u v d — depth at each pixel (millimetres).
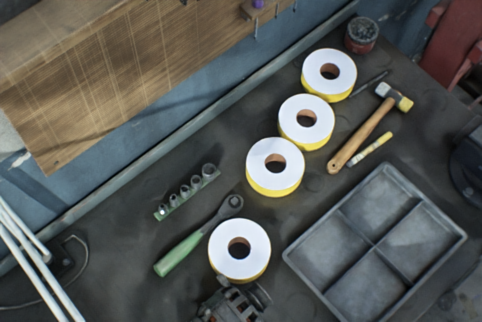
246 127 1532
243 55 1454
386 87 1547
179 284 1357
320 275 1362
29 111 1005
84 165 1307
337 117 1545
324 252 1385
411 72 1606
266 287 1354
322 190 1457
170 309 1332
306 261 1376
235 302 1209
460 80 2579
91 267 1373
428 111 1553
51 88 1001
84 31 548
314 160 1492
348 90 1537
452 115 1548
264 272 1369
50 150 1137
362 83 1590
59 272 1356
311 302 1339
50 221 1389
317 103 1510
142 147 1439
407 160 1492
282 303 1338
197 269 1372
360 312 1326
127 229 1413
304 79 1548
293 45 1583
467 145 1386
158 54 1153
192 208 1436
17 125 1010
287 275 1366
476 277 2246
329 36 1657
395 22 2097
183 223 1420
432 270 1336
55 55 544
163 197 1448
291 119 1490
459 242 1364
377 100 1568
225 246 1347
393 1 1922
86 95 1086
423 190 1457
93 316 1325
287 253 1353
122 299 1342
